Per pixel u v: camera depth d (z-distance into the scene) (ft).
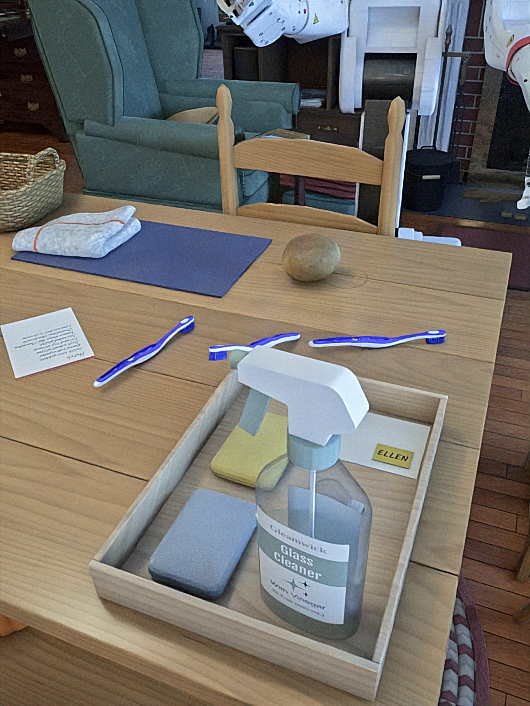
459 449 2.222
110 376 2.554
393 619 1.617
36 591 1.799
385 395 2.324
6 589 1.808
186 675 1.588
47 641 2.699
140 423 2.386
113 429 2.362
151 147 7.343
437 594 1.755
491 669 3.988
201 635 1.669
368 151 4.796
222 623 1.586
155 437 2.319
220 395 2.304
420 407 2.293
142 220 3.957
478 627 4.202
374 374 2.596
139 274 3.356
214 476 2.126
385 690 1.543
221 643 1.650
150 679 2.552
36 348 2.823
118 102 7.239
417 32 4.357
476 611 4.299
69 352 2.788
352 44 4.387
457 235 9.232
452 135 10.658
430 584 1.781
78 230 3.600
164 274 3.348
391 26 4.375
